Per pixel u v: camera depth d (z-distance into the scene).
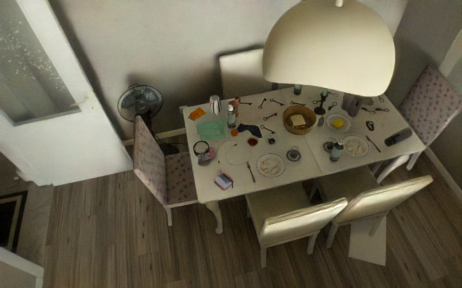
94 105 2.130
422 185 1.617
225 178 1.867
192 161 1.993
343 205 1.539
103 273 2.256
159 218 2.546
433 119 2.256
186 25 2.187
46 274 2.250
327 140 2.061
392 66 0.583
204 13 2.145
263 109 2.274
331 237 2.205
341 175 2.216
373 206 1.764
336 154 1.852
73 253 2.362
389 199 1.701
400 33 2.648
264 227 1.563
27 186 2.793
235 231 2.449
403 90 2.788
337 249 2.315
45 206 2.643
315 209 1.518
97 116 2.221
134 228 2.493
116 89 2.492
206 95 2.807
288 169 1.923
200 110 2.273
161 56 2.348
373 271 2.190
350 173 2.223
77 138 2.350
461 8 1.955
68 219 2.560
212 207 1.946
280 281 2.184
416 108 2.422
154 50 2.289
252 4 2.176
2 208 2.632
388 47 0.558
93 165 2.672
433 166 2.760
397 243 2.315
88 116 2.198
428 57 2.382
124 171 2.870
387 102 2.276
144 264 2.297
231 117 2.044
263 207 2.078
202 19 2.180
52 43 1.675
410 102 2.485
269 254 2.317
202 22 2.199
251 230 2.449
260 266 2.261
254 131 2.135
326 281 2.166
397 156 1.960
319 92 2.372
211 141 2.096
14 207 2.638
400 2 2.447
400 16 2.571
